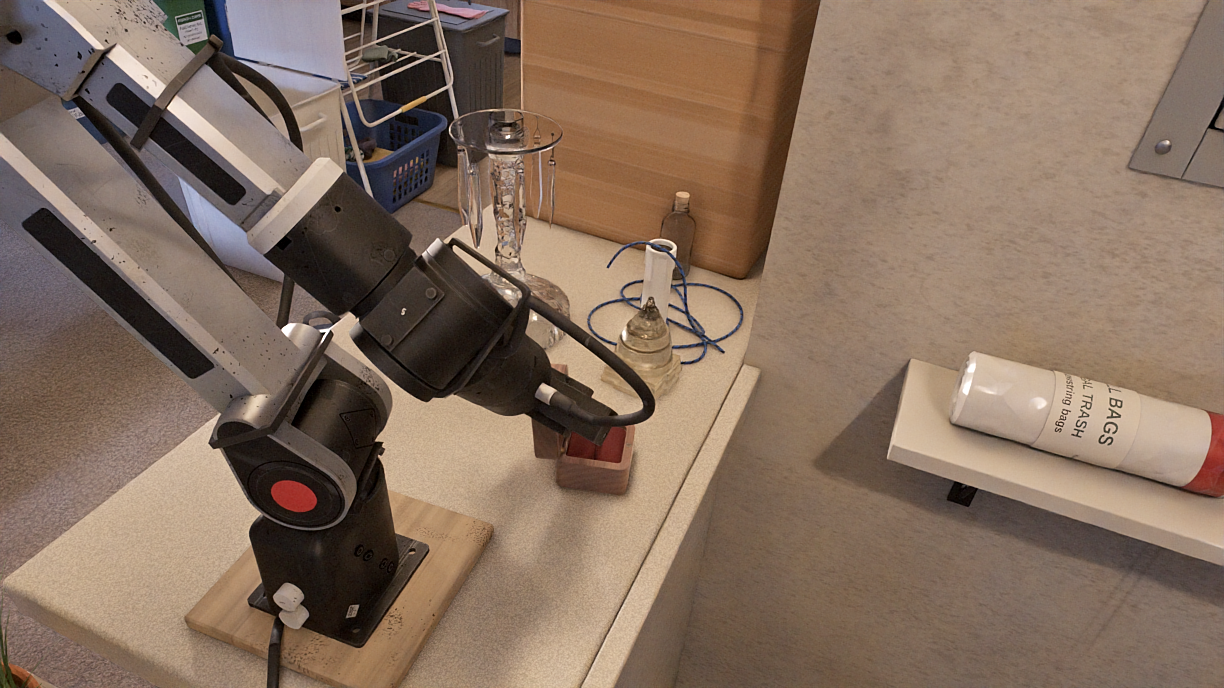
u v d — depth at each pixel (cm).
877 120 63.4
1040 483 61.4
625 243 98.7
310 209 37.2
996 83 58.7
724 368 80.3
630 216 96.4
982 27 57.1
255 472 44.8
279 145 38.4
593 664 53.4
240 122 37.0
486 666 52.6
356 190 39.1
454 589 56.2
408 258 40.7
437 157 329.8
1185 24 52.4
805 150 67.1
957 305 69.1
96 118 43.1
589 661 53.5
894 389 76.1
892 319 72.3
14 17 32.1
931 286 69.1
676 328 85.3
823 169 67.3
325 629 51.8
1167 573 75.1
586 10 85.1
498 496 64.6
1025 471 62.4
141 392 207.7
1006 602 84.7
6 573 161.7
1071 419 60.3
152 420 199.7
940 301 69.5
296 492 45.3
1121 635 81.1
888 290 70.9
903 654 95.3
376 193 280.6
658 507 64.8
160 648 52.1
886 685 99.5
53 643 150.3
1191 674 80.3
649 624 59.0
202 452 66.3
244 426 42.7
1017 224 63.5
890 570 88.8
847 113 64.1
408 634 52.8
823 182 67.9
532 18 88.3
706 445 71.1
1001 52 57.5
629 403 75.0
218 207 37.3
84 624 53.2
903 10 58.5
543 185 99.7
